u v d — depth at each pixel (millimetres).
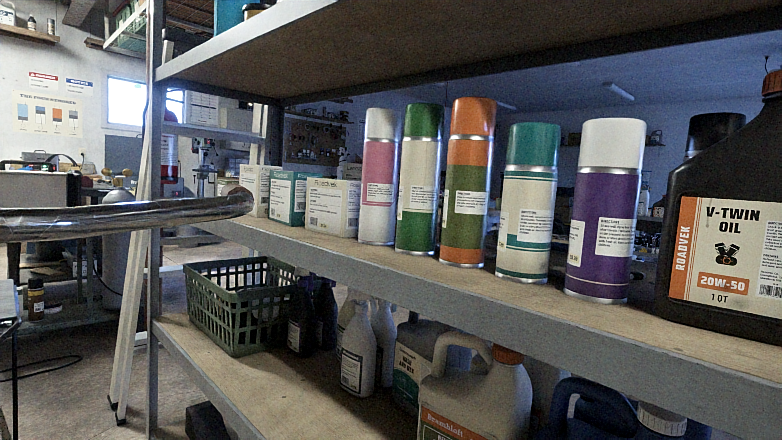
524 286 485
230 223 896
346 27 796
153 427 1462
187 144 5682
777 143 334
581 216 444
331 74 1181
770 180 336
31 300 2192
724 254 356
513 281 503
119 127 5091
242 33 836
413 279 500
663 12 638
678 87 6523
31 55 4460
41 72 4532
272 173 950
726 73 5638
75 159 4830
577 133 8558
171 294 3235
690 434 557
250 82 1366
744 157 346
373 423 887
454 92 7993
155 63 1339
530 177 487
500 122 10189
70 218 262
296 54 1003
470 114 549
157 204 311
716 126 547
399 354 952
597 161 430
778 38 4328
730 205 352
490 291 452
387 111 683
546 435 580
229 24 1022
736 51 4786
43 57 4530
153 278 1407
